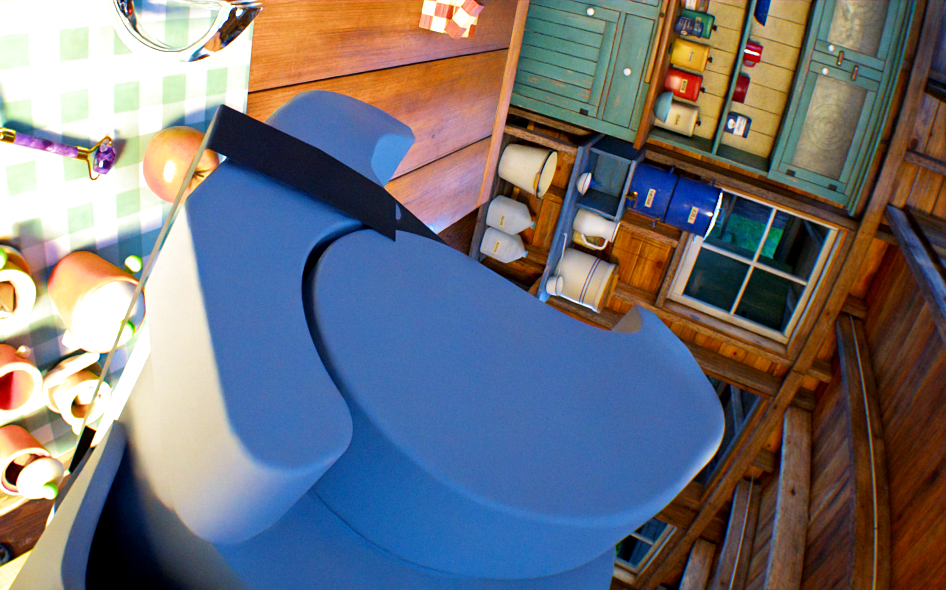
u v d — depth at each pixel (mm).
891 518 1110
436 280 71
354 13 692
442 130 981
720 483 2780
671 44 2351
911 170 2112
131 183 502
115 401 89
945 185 1996
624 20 2365
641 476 55
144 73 480
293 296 54
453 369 57
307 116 94
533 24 2631
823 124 2045
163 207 541
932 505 915
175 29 492
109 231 496
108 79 452
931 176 2044
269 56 599
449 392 53
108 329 418
